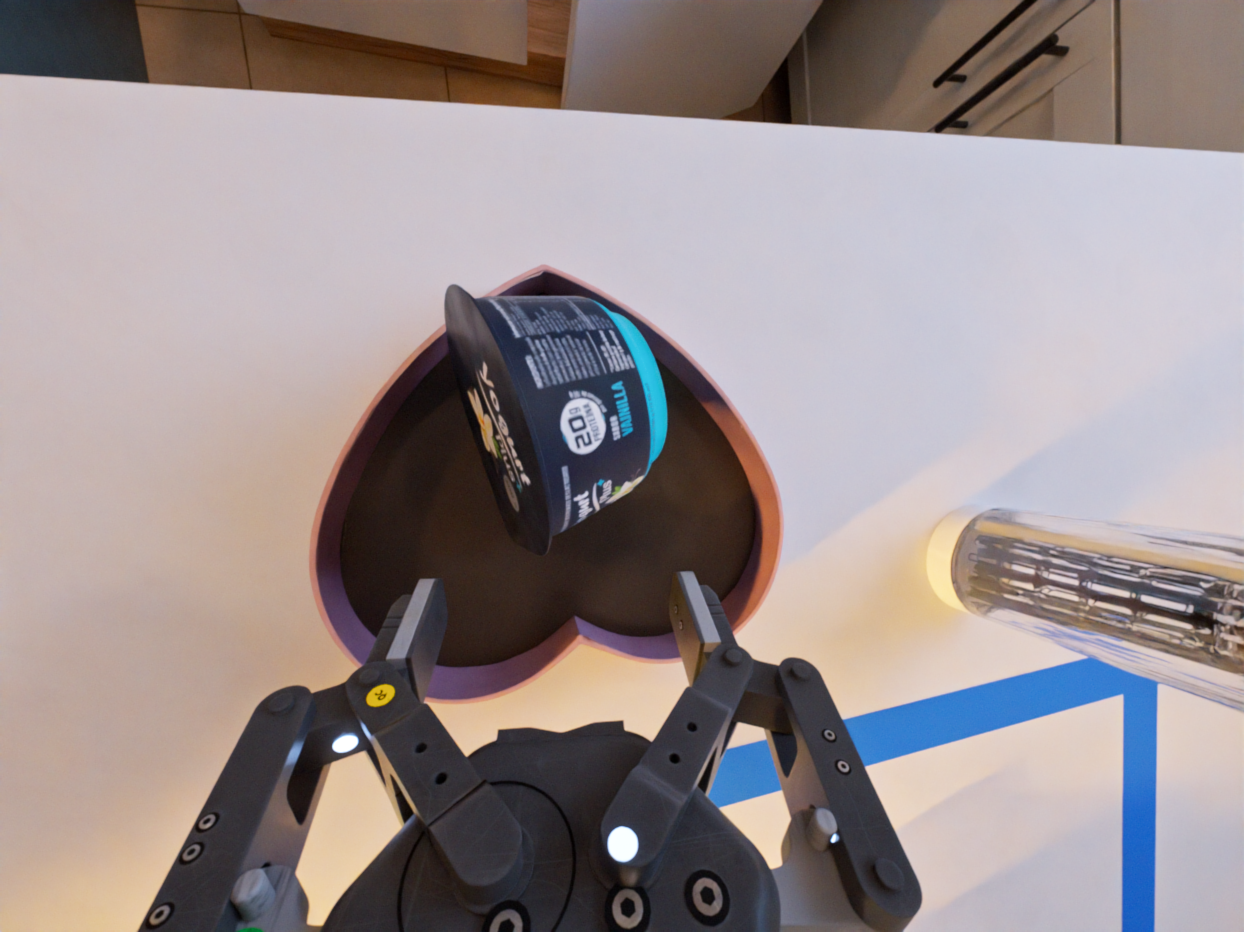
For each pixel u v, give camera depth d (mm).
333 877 230
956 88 685
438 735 103
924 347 287
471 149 224
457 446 227
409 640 134
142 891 212
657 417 174
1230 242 340
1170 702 356
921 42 739
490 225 228
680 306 252
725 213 254
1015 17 567
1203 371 342
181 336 203
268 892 84
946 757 311
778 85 1165
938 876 316
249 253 207
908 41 761
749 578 257
